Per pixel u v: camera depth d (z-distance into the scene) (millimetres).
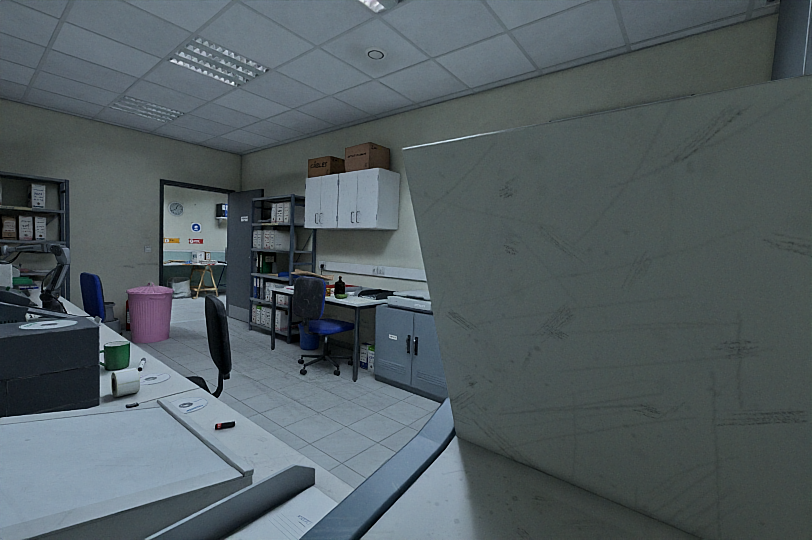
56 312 2032
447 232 381
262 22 2346
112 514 553
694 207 247
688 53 2302
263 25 2378
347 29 2382
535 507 396
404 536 371
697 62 2275
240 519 642
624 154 260
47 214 4215
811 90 197
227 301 6006
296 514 668
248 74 3083
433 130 3544
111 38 2614
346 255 4373
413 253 3726
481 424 470
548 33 2331
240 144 5297
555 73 2814
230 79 3186
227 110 3948
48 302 2106
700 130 230
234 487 706
